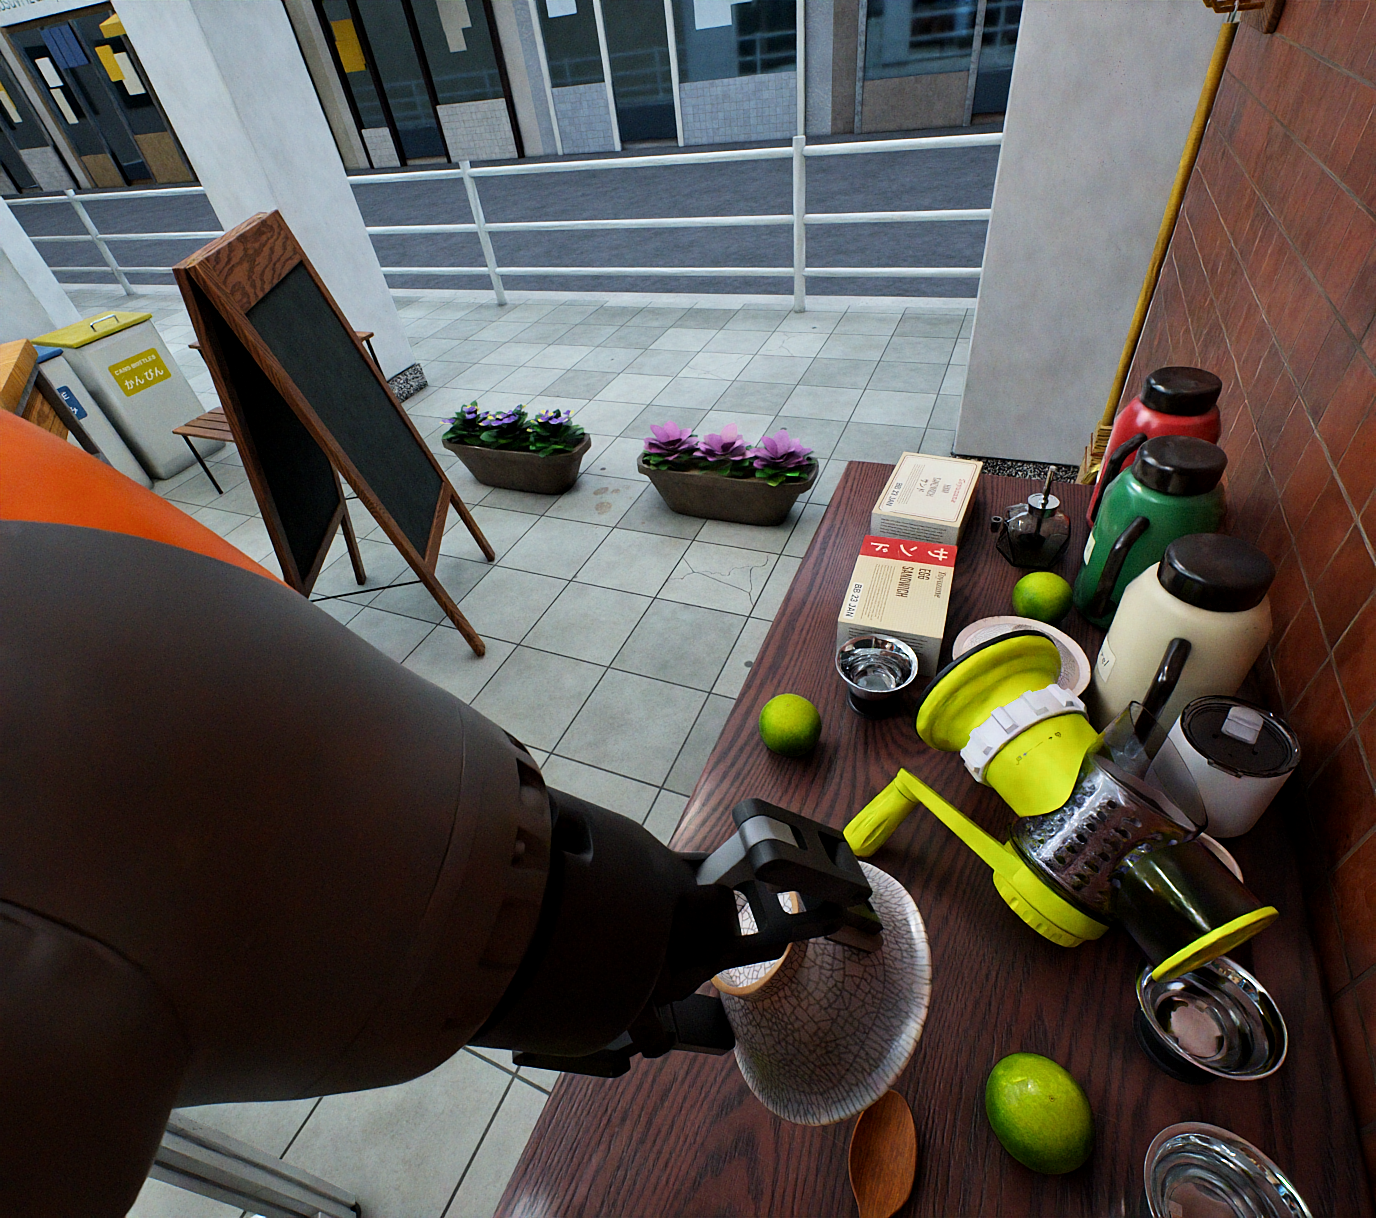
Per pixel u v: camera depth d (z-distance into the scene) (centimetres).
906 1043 27.4
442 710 17.6
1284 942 47.7
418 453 201.1
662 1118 44.4
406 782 15.2
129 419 292.5
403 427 196.8
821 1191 40.8
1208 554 50.8
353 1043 14.4
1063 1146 37.3
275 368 141.1
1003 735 48.5
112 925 9.7
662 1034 26.2
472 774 16.8
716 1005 31.7
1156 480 61.0
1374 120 63.9
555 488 258.1
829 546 87.1
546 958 18.3
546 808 19.3
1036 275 184.5
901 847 56.2
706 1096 45.0
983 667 50.2
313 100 277.9
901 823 57.7
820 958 28.5
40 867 9.2
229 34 246.0
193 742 11.4
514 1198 42.2
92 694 10.3
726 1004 30.8
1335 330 63.3
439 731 16.9
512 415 257.1
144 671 11.1
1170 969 39.3
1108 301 181.7
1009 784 48.4
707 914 23.0
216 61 243.9
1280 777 46.8
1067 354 193.5
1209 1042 42.0
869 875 33.6
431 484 202.9
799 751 61.3
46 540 11.1
